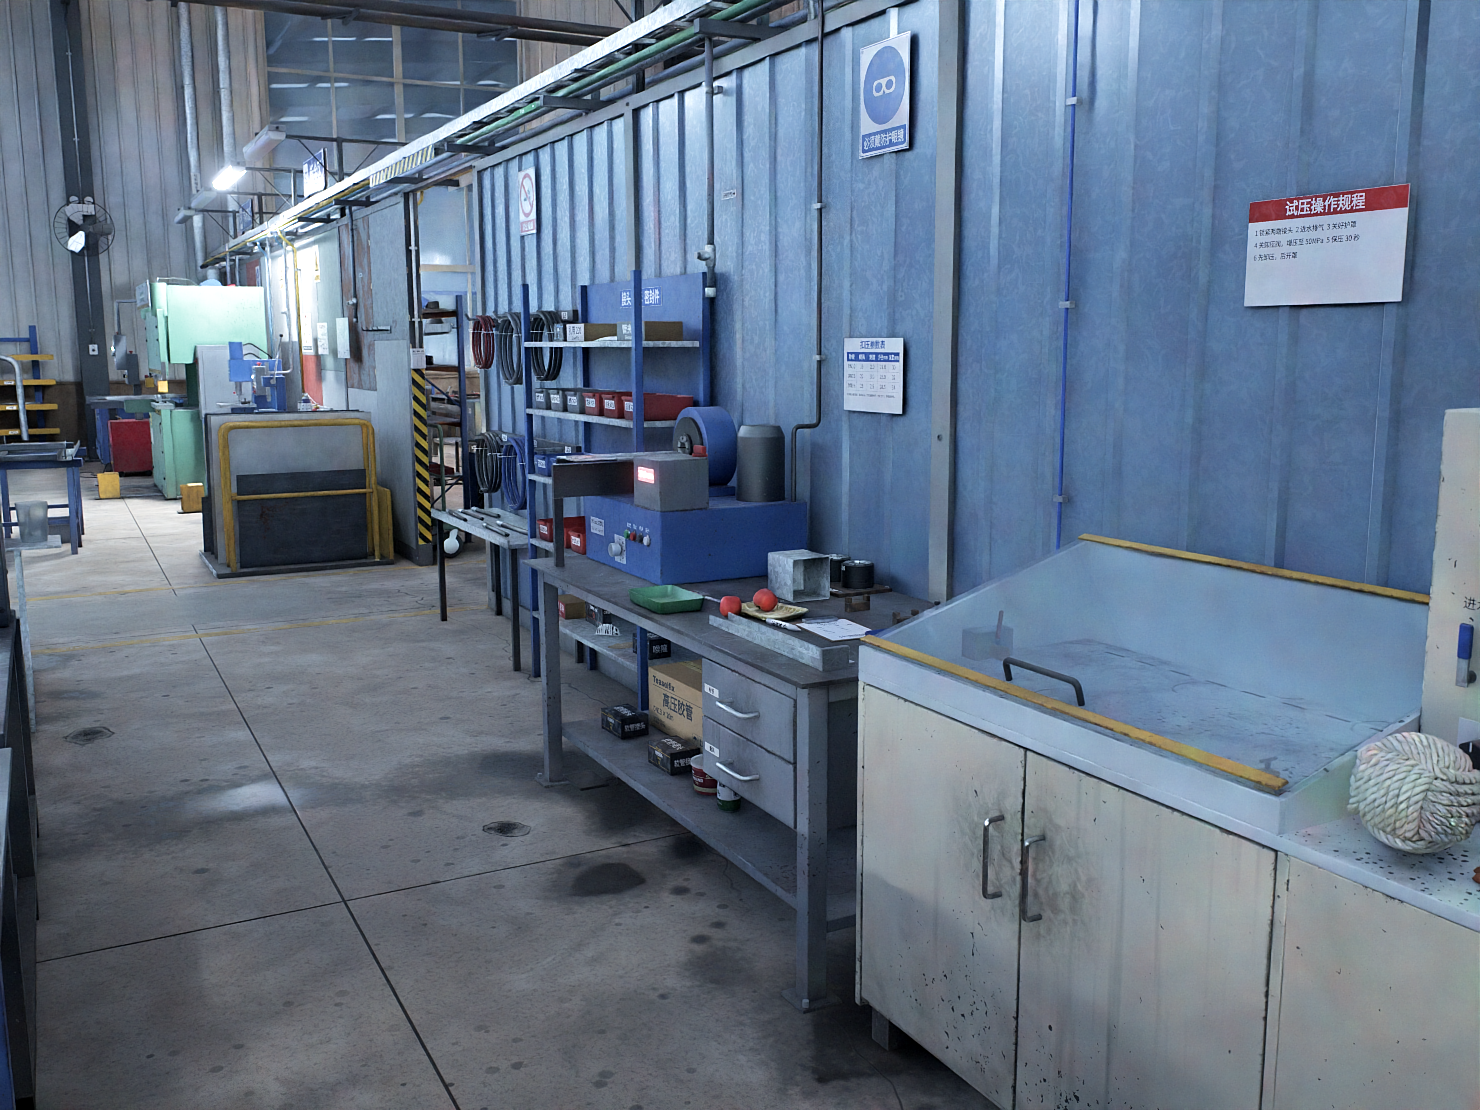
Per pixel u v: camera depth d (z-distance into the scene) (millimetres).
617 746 4115
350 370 10024
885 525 3740
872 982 2665
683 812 3534
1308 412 2472
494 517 6598
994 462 3304
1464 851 1678
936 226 3407
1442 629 1801
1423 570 2289
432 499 11167
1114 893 2016
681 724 4140
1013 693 2194
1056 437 3094
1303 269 2435
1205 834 1843
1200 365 2685
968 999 2376
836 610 3445
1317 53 2394
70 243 15667
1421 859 1653
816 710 2779
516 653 5813
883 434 3707
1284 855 1725
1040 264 3096
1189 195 2684
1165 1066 1949
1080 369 3005
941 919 2431
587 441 5675
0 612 3038
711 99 4394
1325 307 2421
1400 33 2248
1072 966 2116
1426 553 2281
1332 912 1665
